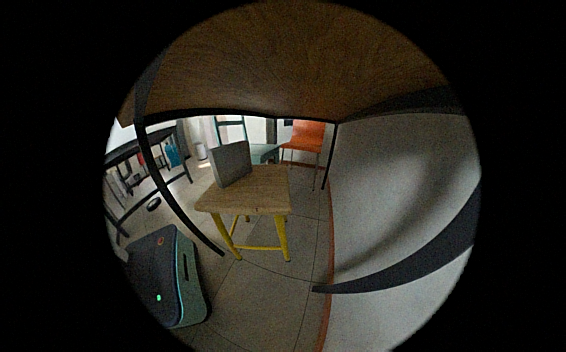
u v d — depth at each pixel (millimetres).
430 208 67
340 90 144
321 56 56
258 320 192
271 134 1441
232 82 112
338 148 866
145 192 652
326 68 80
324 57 56
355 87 111
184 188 912
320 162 1504
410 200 117
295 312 242
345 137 656
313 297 304
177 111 125
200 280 233
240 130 1369
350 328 80
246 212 214
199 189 931
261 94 210
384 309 57
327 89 155
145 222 334
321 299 292
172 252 179
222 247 476
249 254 477
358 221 324
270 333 144
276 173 366
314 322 195
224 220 649
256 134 1309
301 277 395
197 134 1875
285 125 1286
